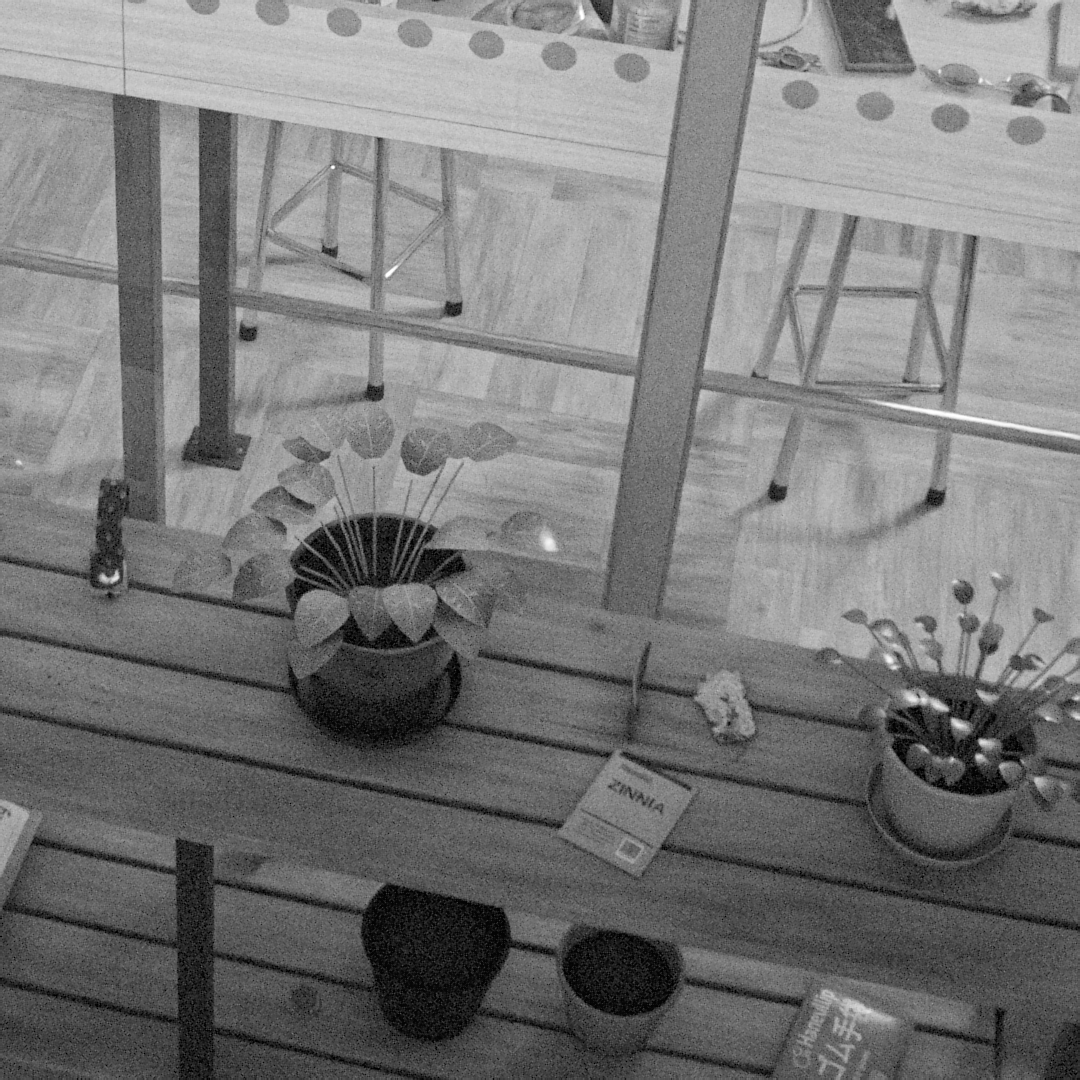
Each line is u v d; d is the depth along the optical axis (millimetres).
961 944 2004
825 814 2106
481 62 2360
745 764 2147
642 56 2320
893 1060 2382
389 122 2430
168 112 3886
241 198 3722
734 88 2066
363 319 3088
